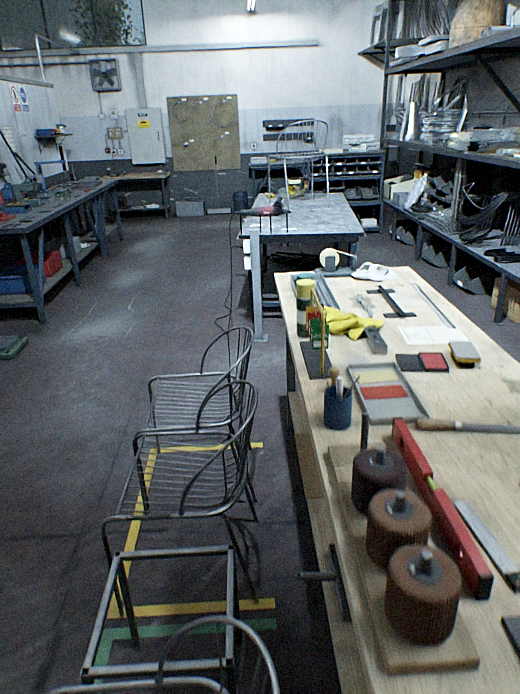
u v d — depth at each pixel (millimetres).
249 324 4142
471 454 1115
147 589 1839
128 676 1153
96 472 2466
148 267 5873
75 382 3333
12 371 3520
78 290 5169
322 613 1723
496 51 4592
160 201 9005
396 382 1417
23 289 4412
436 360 1507
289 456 2522
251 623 1699
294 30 7967
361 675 1294
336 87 8337
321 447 1160
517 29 3520
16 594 1842
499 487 1015
